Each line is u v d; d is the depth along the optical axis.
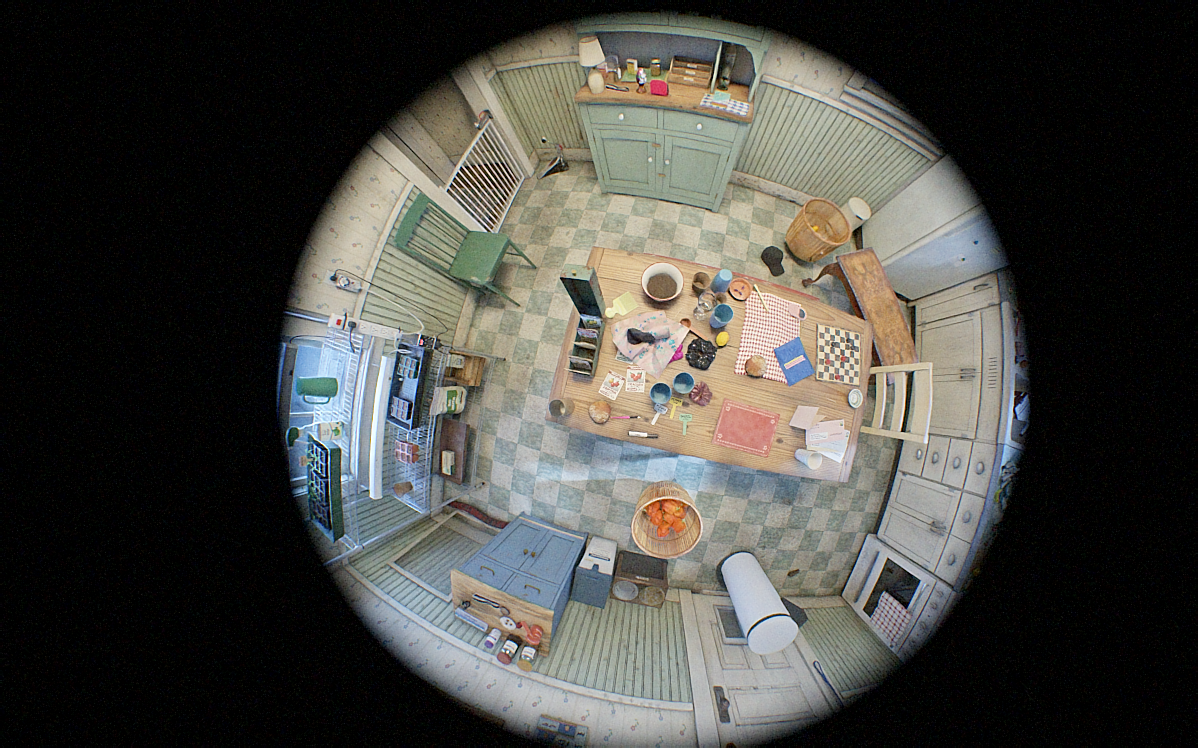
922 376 0.768
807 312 0.948
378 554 0.961
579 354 0.950
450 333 1.535
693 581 1.629
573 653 0.916
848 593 1.487
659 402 0.856
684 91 0.896
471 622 0.828
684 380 0.939
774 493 1.651
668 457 1.673
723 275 0.842
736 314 0.951
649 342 0.929
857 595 1.375
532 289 1.734
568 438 1.686
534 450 1.685
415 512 1.366
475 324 1.730
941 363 1.298
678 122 1.020
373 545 0.972
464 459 1.494
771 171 1.509
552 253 1.744
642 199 1.755
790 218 1.737
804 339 0.944
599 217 1.752
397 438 1.197
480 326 1.729
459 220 1.268
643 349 0.919
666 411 0.939
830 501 1.640
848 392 0.932
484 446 1.690
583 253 1.740
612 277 0.963
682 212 1.746
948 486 1.064
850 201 1.369
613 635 1.101
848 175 1.268
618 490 1.667
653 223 1.744
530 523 1.545
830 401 0.932
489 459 1.686
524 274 1.740
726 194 1.751
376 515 1.021
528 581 1.023
